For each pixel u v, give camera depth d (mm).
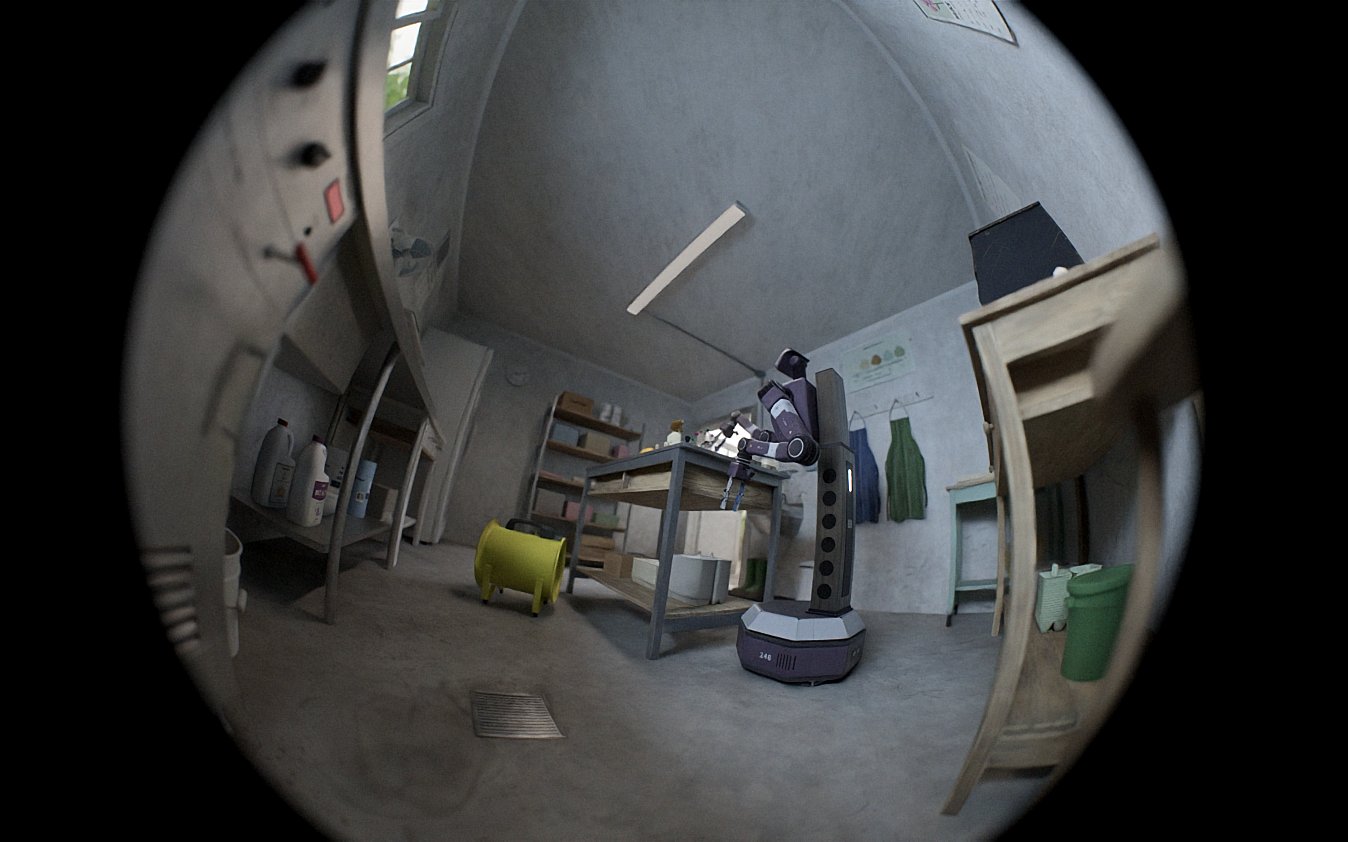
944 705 390
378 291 523
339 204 223
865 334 2617
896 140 1025
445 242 1917
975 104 344
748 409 3752
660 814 231
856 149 1183
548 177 1675
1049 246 370
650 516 4006
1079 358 218
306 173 130
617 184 1725
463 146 1290
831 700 620
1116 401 58
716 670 922
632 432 3734
